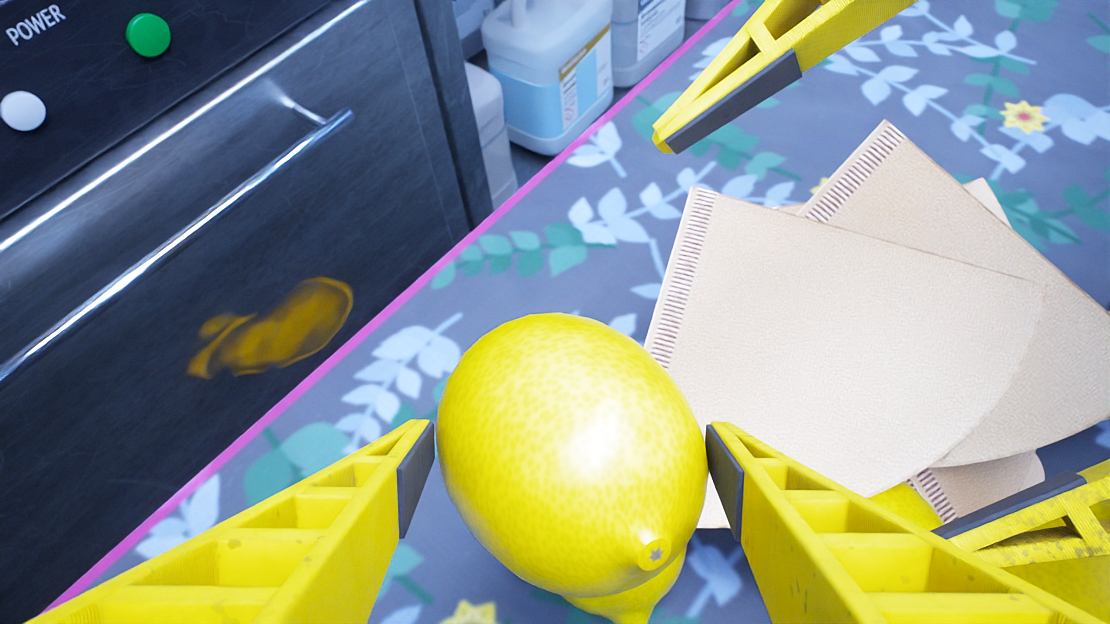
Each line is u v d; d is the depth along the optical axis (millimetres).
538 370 141
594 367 140
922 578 95
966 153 382
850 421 239
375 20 582
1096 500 115
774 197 374
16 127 424
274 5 522
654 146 401
